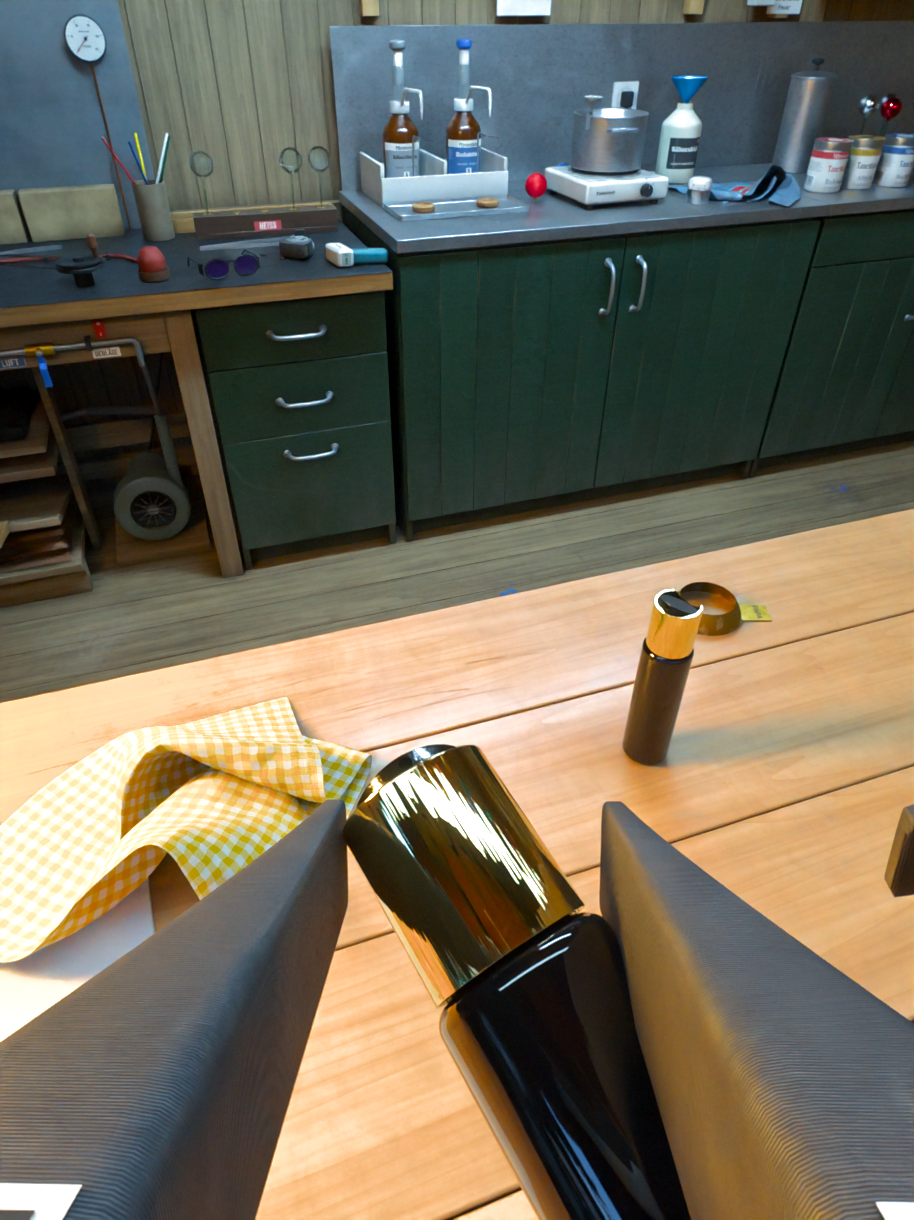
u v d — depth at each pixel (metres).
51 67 1.895
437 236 1.851
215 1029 0.073
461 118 2.104
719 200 2.168
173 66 2.008
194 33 1.983
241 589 2.188
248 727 0.542
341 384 2.000
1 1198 0.053
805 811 0.506
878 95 2.633
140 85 2.011
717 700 0.586
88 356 1.769
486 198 2.104
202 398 1.905
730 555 0.736
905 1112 0.061
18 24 1.830
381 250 1.867
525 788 0.520
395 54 1.983
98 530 2.382
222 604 2.134
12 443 1.980
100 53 1.887
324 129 2.202
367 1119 0.367
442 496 2.304
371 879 0.127
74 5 1.843
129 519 2.250
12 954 0.417
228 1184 0.072
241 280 1.773
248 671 0.609
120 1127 0.060
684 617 0.454
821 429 2.653
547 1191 0.104
